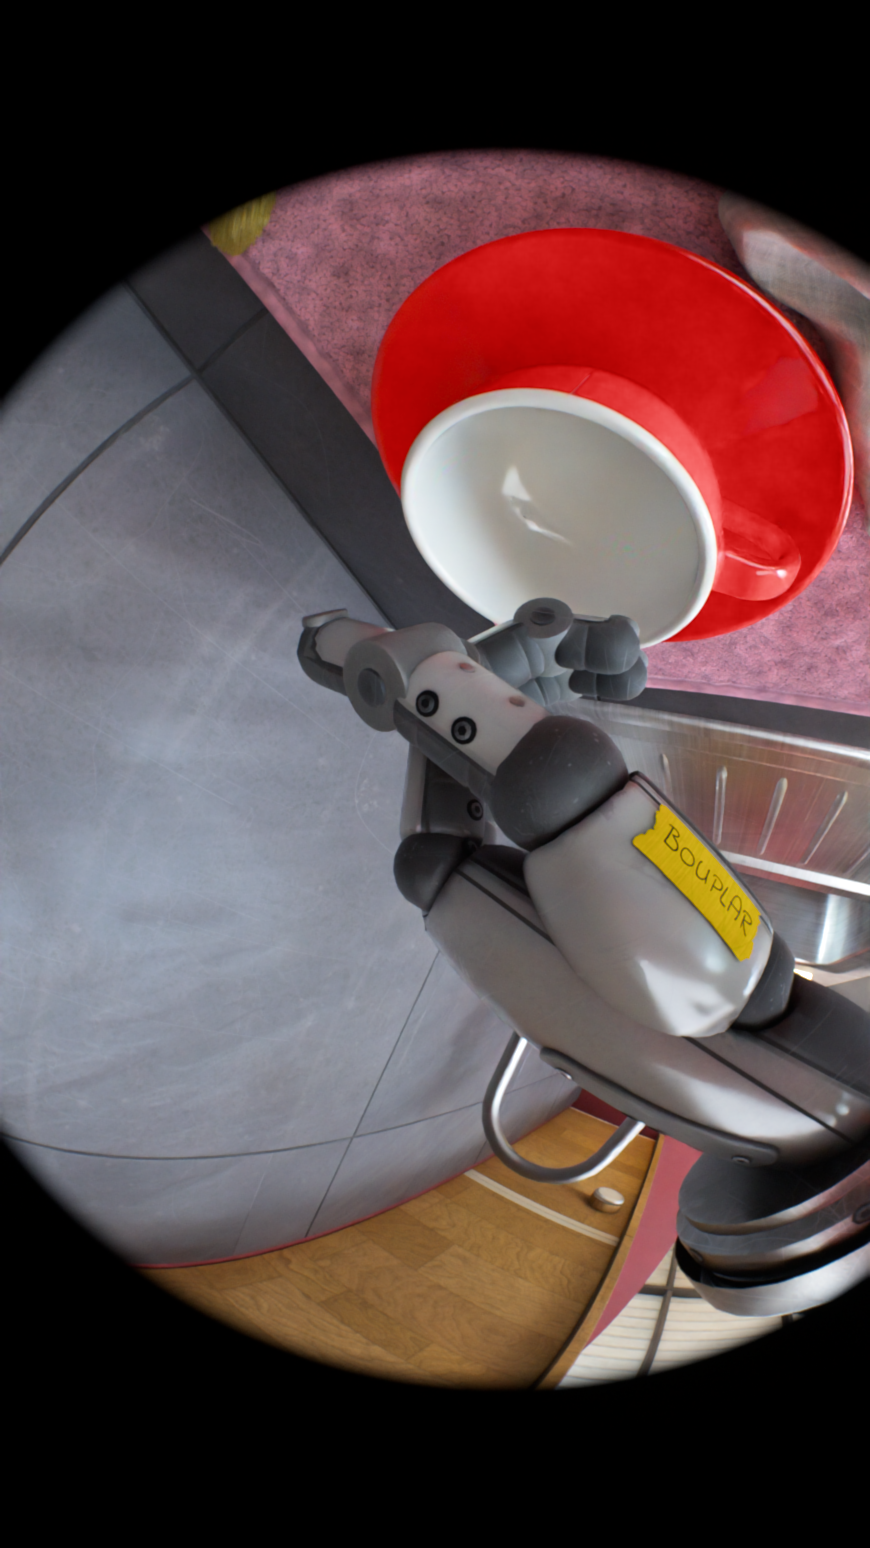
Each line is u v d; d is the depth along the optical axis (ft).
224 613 0.684
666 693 0.851
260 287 0.316
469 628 0.927
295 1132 0.991
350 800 1.030
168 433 0.488
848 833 1.007
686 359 0.292
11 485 0.301
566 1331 0.859
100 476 0.424
